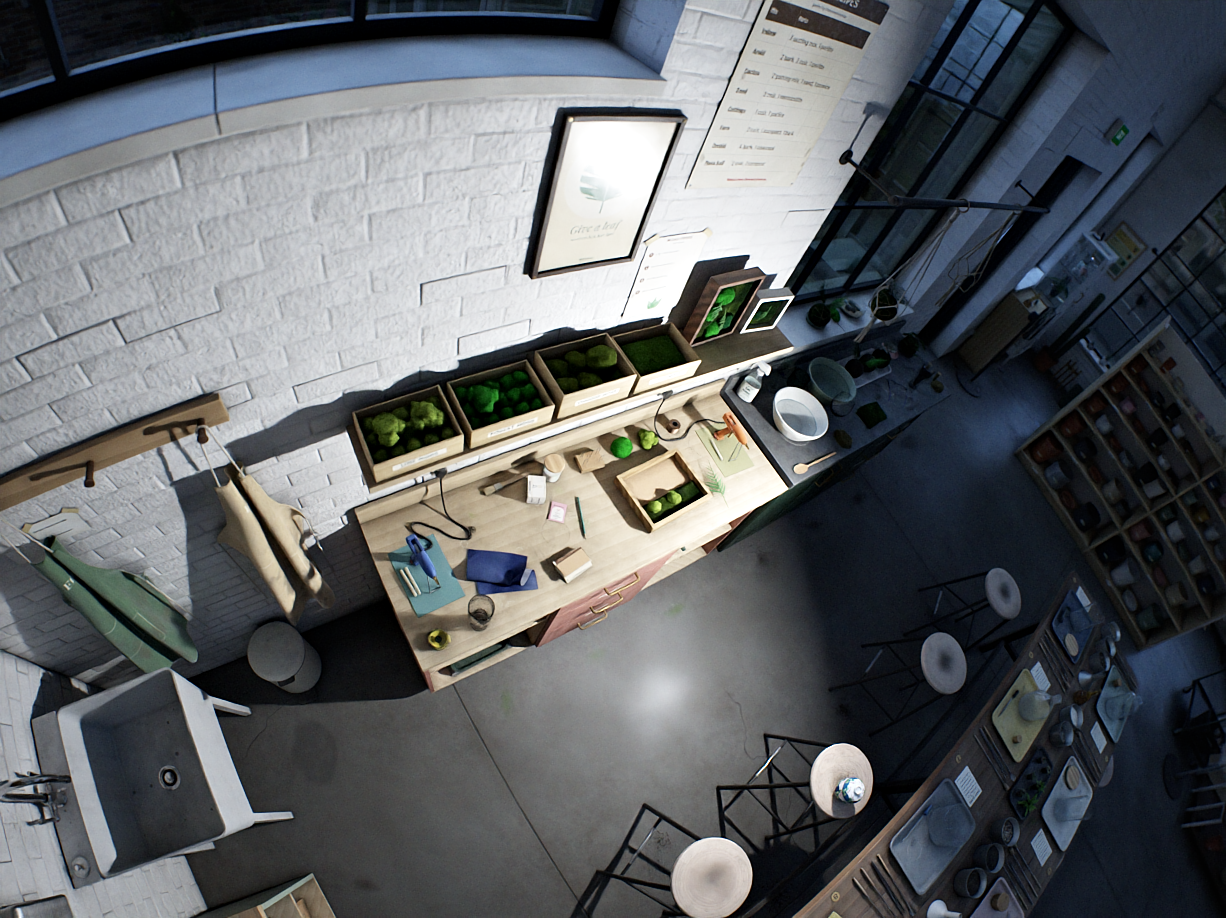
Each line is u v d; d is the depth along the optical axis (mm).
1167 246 4083
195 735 1279
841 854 2321
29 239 504
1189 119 3097
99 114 504
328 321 1034
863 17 979
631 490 2077
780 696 2732
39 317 596
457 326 1273
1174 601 3363
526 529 1894
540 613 1752
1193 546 3331
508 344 1440
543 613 1754
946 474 4030
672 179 1218
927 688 2968
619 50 968
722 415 2414
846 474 3369
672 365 1667
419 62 734
